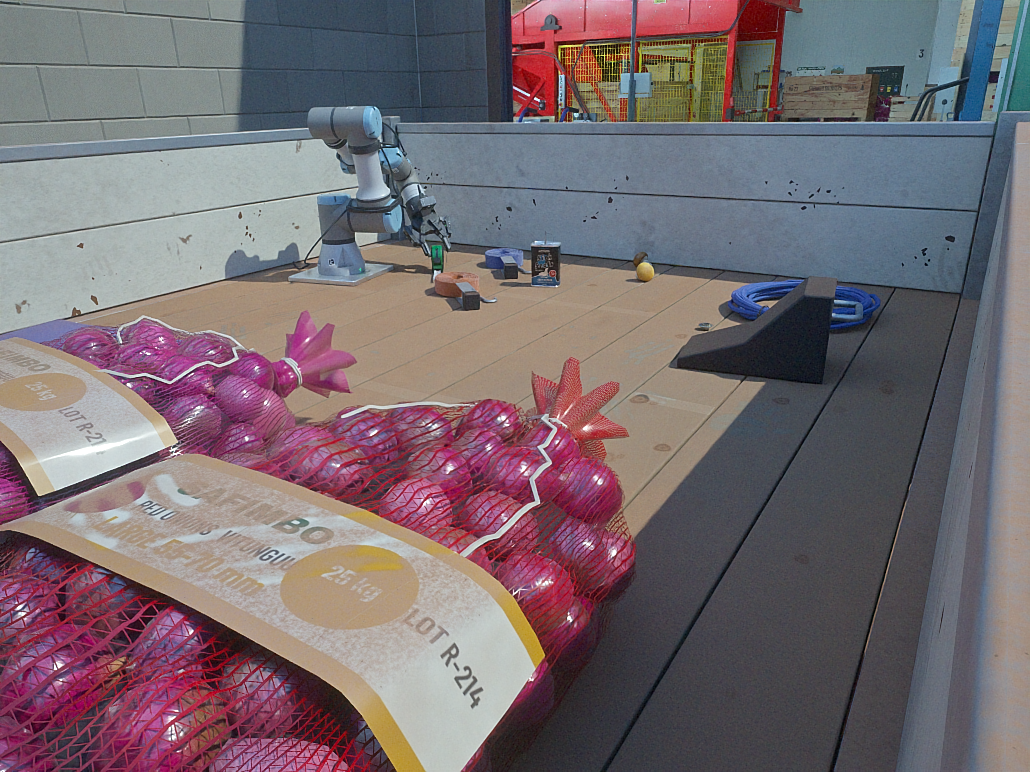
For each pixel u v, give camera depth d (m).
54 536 0.450
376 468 0.614
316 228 2.266
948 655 0.221
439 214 2.450
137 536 0.448
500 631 0.423
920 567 0.749
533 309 1.686
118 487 0.508
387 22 4.234
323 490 0.548
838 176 1.776
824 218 1.823
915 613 0.684
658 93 10.283
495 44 4.300
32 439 0.642
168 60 3.187
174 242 1.877
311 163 2.204
